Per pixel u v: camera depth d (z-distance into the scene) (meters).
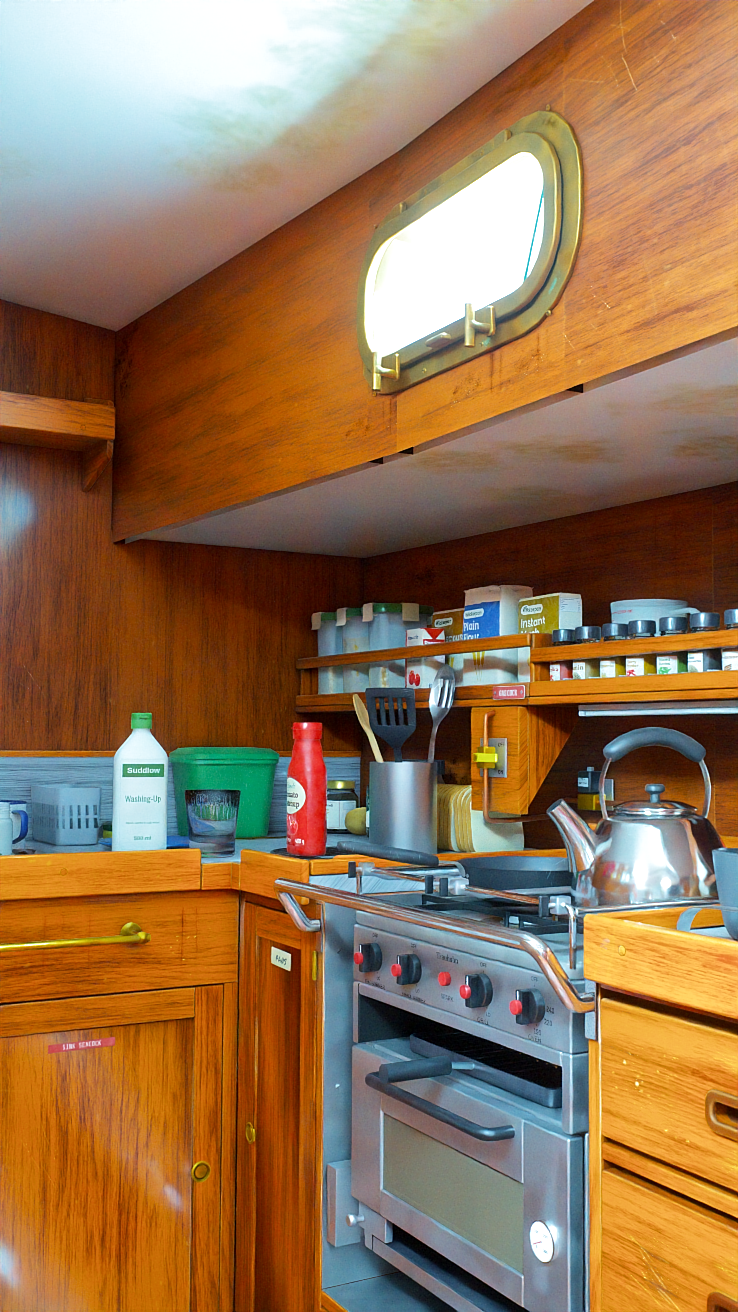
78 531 2.438
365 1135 1.657
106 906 1.887
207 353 2.157
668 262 1.238
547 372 1.399
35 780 2.372
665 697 1.683
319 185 1.821
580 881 1.492
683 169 1.224
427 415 1.614
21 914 1.827
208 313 2.161
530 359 1.428
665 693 1.683
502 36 1.433
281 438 1.934
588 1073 1.315
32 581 2.390
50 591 2.406
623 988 1.181
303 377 1.887
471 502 2.091
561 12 1.379
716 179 1.185
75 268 2.210
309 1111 1.756
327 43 1.482
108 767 2.440
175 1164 1.921
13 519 2.379
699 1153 1.116
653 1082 1.170
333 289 1.826
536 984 1.359
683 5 1.233
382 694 1.981
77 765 2.411
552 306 1.390
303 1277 1.753
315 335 1.863
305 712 2.604
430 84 1.542
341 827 2.550
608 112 1.325
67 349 2.446
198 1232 1.927
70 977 1.856
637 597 2.066
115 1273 1.868
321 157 1.743
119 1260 1.872
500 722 2.005
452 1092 1.486
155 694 2.495
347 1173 1.702
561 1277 1.302
